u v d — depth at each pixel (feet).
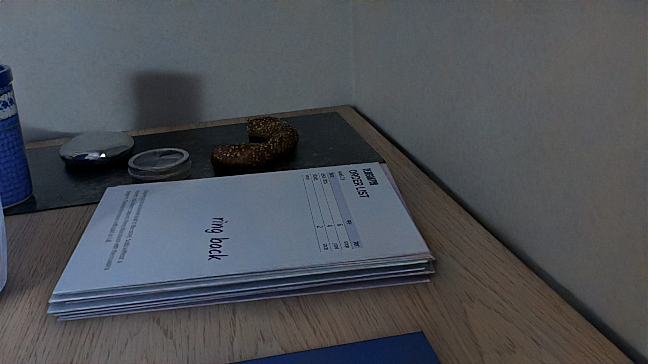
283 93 3.301
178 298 1.620
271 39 3.183
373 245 1.713
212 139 2.892
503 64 1.807
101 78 3.054
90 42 2.983
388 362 1.356
